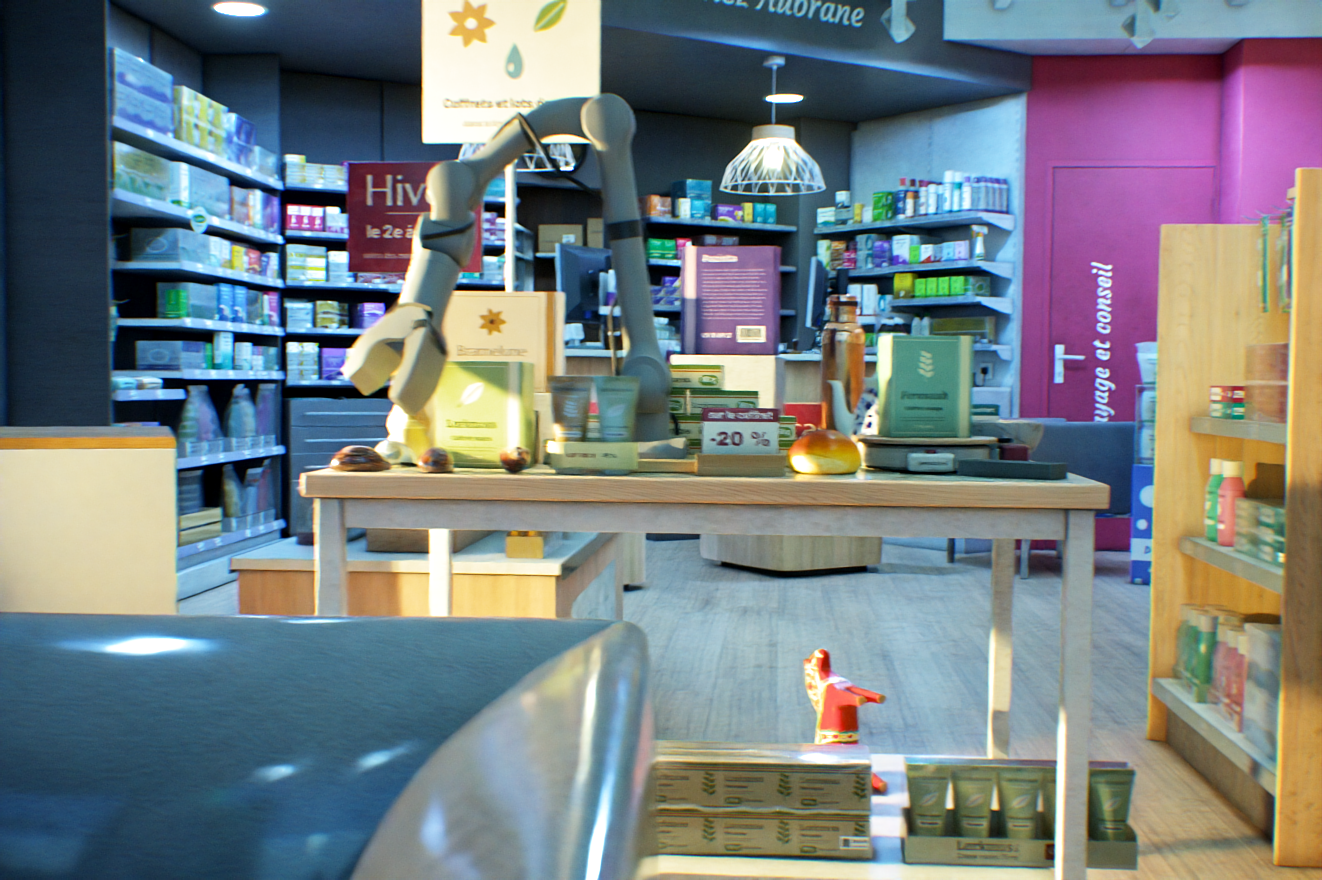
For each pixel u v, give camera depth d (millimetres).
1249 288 3828
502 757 788
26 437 2886
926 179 8734
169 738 1030
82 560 2889
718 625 5678
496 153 2063
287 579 3250
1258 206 7776
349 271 3375
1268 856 2956
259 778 1017
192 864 991
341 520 1963
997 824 2071
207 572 6457
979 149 8415
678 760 2023
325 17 6660
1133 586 6875
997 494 1878
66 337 5600
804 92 8293
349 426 8062
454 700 1069
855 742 2401
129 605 2921
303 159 7524
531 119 2057
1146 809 3275
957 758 2049
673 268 8908
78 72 5541
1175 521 3875
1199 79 8130
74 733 1034
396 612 3235
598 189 8829
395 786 1030
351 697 1060
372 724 1048
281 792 1014
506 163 2073
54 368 5610
